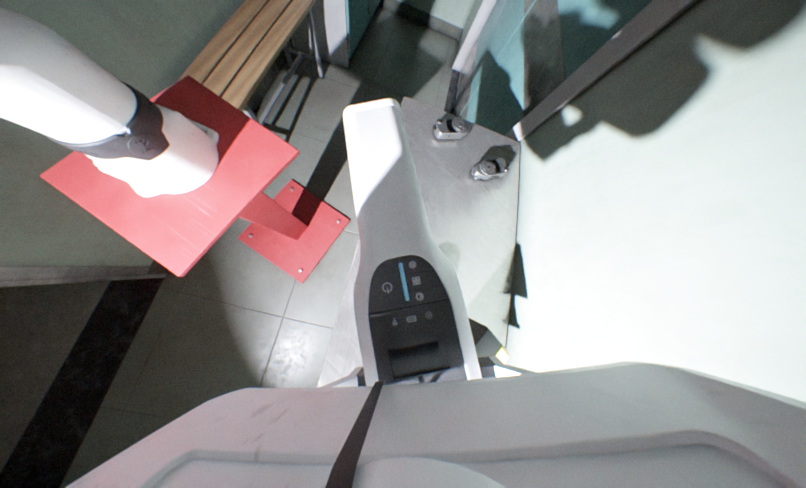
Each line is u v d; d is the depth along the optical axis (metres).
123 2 0.510
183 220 0.336
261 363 0.890
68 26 0.436
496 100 0.799
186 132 0.311
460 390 0.068
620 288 0.197
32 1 0.381
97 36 0.485
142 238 0.315
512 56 0.755
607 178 0.240
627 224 0.207
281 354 0.918
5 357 0.690
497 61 0.896
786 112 0.126
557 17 0.530
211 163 0.358
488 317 0.324
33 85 0.159
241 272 0.962
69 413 0.696
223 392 0.830
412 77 1.518
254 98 1.131
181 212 0.338
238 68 0.749
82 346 0.753
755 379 0.113
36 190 0.460
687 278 0.153
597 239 0.234
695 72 0.179
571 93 0.321
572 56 0.441
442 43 1.704
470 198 0.371
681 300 0.153
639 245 0.191
